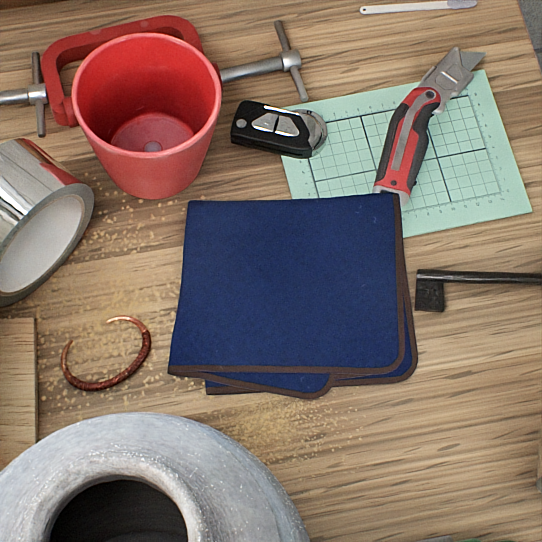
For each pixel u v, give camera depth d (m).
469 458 0.964
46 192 0.926
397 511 0.947
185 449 0.749
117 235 1.033
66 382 0.983
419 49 1.107
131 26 1.090
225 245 1.025
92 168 1.057
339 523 0.943
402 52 1.105
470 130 1.072
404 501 0.950
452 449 0.966
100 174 1.054
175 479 0.686
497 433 0.972
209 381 0.979
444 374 0.990
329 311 1.004
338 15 1.119
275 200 1.036
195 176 1.044
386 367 0.987
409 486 0.955
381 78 1.095
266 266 1.018
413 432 0.971
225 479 0.744
